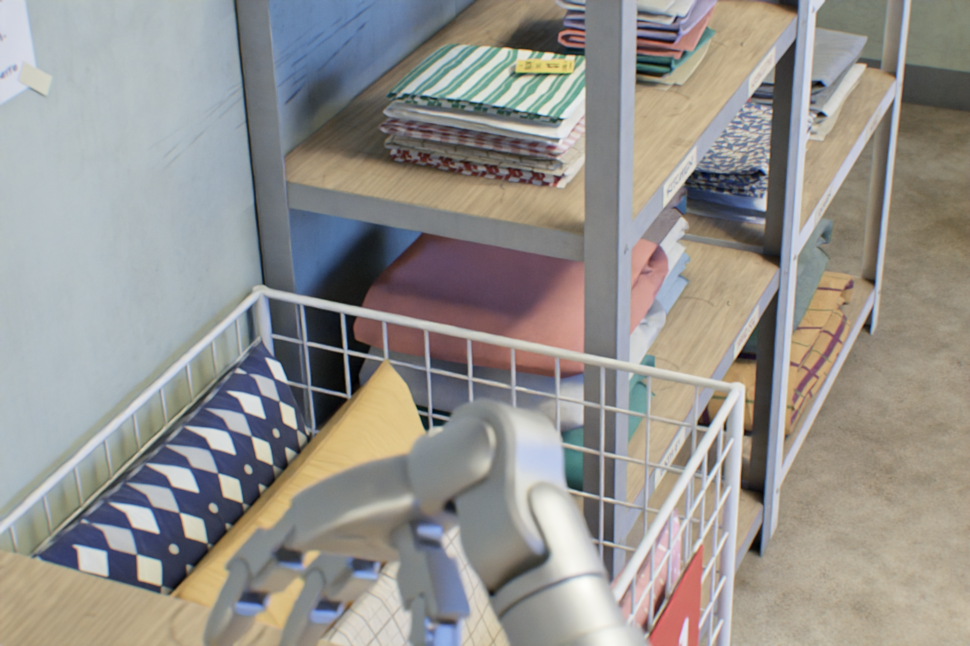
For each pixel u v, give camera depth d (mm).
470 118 1913
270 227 1977
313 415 2045
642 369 1821
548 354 1860
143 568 1664
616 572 2029
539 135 1880
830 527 2847
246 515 1697
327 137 2037
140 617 1320
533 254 2135
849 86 2986
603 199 1783
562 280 2094
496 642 1777
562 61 1985
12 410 1635
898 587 2716
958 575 2737
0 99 1531
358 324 2070
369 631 1611
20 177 1579
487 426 918
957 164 3961
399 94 1932
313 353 2177
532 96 1920
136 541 1671
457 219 1873
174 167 1808
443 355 2032
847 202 3816
